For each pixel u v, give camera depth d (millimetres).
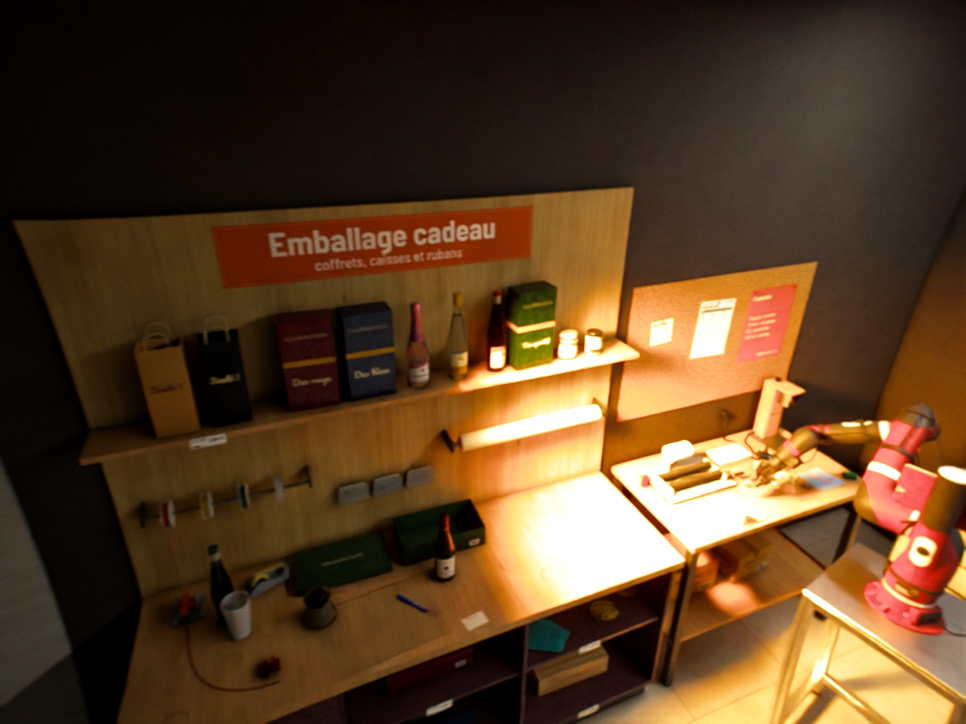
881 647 2153
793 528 3921
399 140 1947
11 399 1818
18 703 2242
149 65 1620
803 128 2613
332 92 1814
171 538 2050
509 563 2397
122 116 1641
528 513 2666
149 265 1789
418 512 2528
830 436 2639
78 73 1579
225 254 1858
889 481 2284
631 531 2578
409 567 2370
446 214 2092
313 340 1942
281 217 1880
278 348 2047
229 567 2327
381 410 2312
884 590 2259
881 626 2197
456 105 1976
